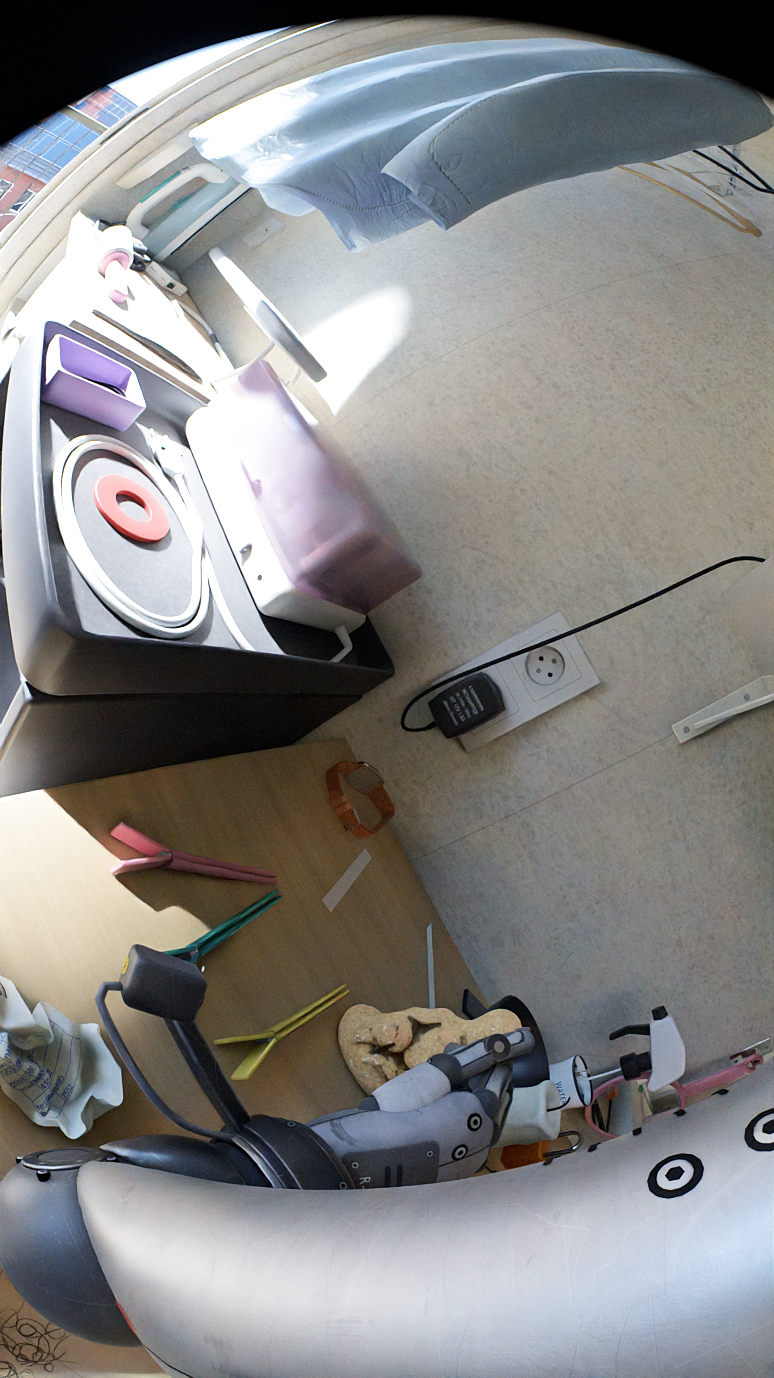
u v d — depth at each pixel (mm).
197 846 266
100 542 209
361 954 357
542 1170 54
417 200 187
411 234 385
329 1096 248
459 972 482
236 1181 95
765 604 295
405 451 456
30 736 176
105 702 199
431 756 498
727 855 413
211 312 508
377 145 119
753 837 401
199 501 331
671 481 375
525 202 320
